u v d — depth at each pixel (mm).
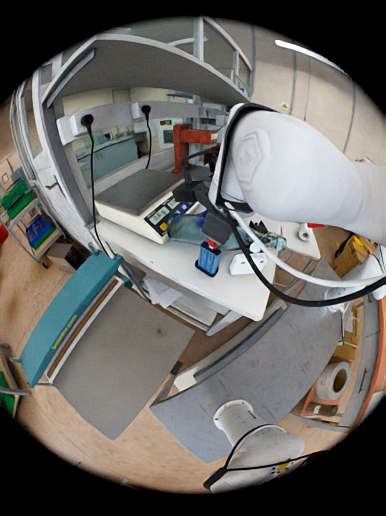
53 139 207
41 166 477
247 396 281
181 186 228
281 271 1344
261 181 61
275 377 307
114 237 460
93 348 271
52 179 502
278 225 505
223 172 138
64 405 445
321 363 293
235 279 368
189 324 1063
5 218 2207
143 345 291
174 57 103
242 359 362
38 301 1052
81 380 208
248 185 71
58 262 1176
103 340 288
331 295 424
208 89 417
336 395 292
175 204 464
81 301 276
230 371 341
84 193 457
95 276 318
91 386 205
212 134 512
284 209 61
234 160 97
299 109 1120
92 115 228
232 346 827
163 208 435
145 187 463
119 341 292
